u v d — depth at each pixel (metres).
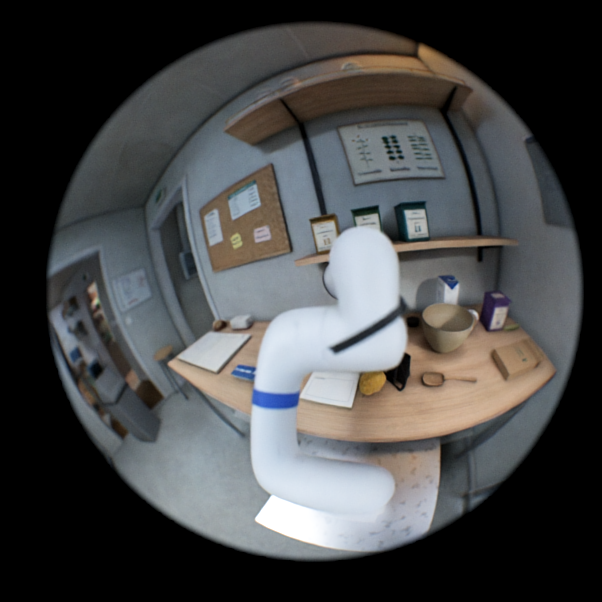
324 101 0.329
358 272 0.139
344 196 0.579
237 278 0.903
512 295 0.333
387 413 0.280
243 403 0.381
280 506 0.121
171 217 1.538
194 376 0.506
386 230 0.580
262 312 0.934
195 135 0.599
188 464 0.464
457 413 0.191
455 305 0.411
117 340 1.132
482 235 0.421
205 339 0.800
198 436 0.788
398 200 0.518
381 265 0.134
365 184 0.535
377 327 0.132
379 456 0.232
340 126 0.441
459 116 0.198
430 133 0.332
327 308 0.179
